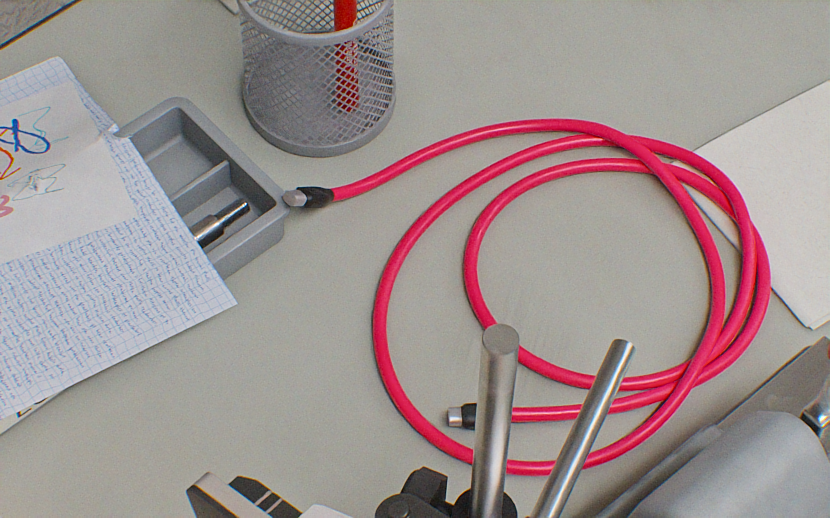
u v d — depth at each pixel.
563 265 1.027
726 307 1.014
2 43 1.155
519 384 0.987
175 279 0.982
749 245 1.019
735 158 1.062
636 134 1.075
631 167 1.055
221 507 0.480
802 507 0.773
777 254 1.029
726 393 0.986
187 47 1.104
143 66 1.096
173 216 1.003
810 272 1.024
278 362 0.992
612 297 1.016
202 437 0.968
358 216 1.042
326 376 0.988
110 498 0.949
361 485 0.955
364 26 0.988
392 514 0.466
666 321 1.009
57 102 1.073
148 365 0.990
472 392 0.984
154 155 1.057
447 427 0.973
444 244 1.033
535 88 1.091
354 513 0.947
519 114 1.081
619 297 1.016
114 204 1.005
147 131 1.041
